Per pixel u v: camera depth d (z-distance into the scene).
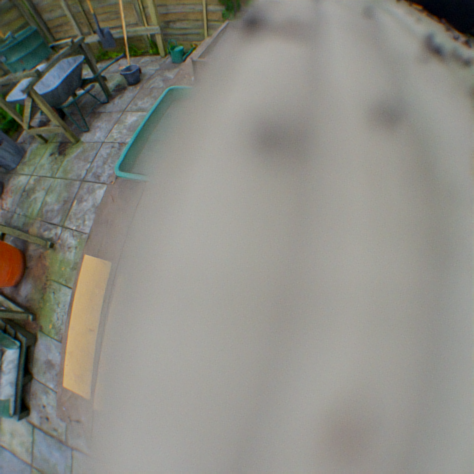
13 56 0.673
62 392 0.296
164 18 1.534
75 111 1.628
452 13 0.054
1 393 0.658
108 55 1.917
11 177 1.367
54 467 0.709
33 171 1.394
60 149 1.467
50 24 1.344
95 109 1.628
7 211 1.262
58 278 1.151
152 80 1.769
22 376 0.825
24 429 0.766
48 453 0.740
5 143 1.192
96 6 1.269
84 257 0.390
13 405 0.718
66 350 0.327
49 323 1.054
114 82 1.773
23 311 0.997
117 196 0.436
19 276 1.079
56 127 1.218
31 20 1.154
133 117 1.585
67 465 0.735
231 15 1.489
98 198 1.339
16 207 1.282
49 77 1.202
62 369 0.313
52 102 1.124
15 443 0.709
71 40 0.904
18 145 1.491
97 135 1.518
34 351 0.975
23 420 0.789
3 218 1.240
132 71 1.556
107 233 0.410
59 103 1.169
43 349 0.991
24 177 1.371
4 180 1.355
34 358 0.959
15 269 1.029
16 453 0.682
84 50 1.083
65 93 1.134
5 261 0.929
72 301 0.361
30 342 0.940
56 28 1.419
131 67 1.626
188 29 1.693
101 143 1.489
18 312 0.941
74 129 1.545
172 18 1.540
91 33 1.605
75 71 1.093
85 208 1.312
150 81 1.763
